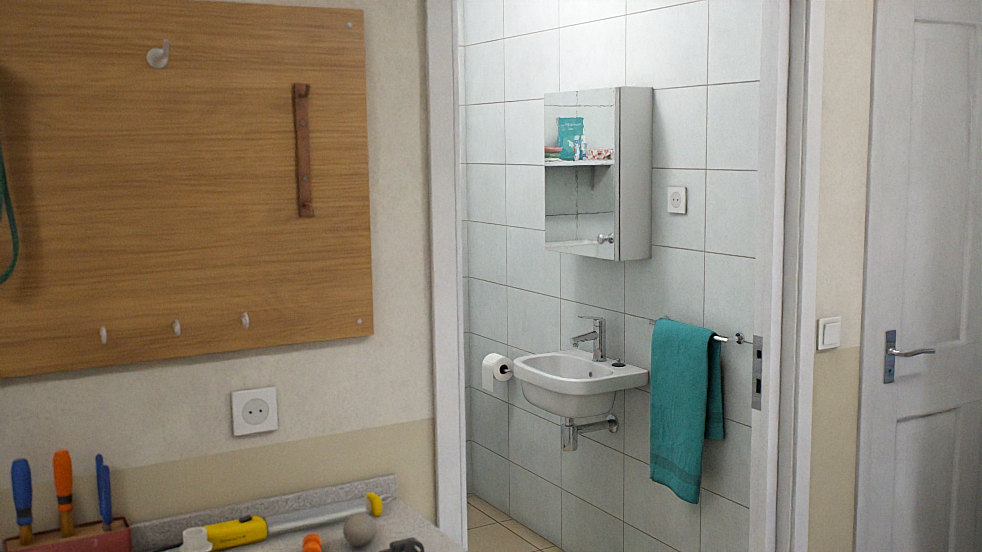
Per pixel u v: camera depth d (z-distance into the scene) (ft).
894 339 8.900
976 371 9.592
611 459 11.644
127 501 5.692
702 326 10.052
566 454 12.495
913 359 9.093
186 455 5.832
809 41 7.906
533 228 12.742
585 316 11.146
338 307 6.150
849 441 8.769
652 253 10.661
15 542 5.283
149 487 5.745
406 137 6.301
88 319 5.426
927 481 9.426
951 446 9.581
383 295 6.348
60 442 5.473
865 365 8.689
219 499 5.962
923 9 8.612
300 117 5.875
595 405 10.624
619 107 10.265
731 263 9.609
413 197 6.374
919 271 9.010
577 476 12.314
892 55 8.481
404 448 6.551
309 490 6.217
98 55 5.298
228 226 5.751
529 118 12.611
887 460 9.072
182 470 5.830
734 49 9.338
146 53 5.418
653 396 10.332
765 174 8.297
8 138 5.129
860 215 8.502
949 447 9.549
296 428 6.156
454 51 6.563
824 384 8.521
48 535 5.372
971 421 9.645
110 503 5.344
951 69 8.909
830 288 8.420
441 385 6.584
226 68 5.642
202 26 5.549
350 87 6.025
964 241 9.329
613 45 10.960
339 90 5.992
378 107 6.183
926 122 8.822
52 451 5.458
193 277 5.684
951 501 9.692
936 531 9.587
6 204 5.104
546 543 12.983
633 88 10.299
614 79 10.994
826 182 8.248
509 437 13.745
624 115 10.281
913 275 8.978
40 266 5.275
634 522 11.347
